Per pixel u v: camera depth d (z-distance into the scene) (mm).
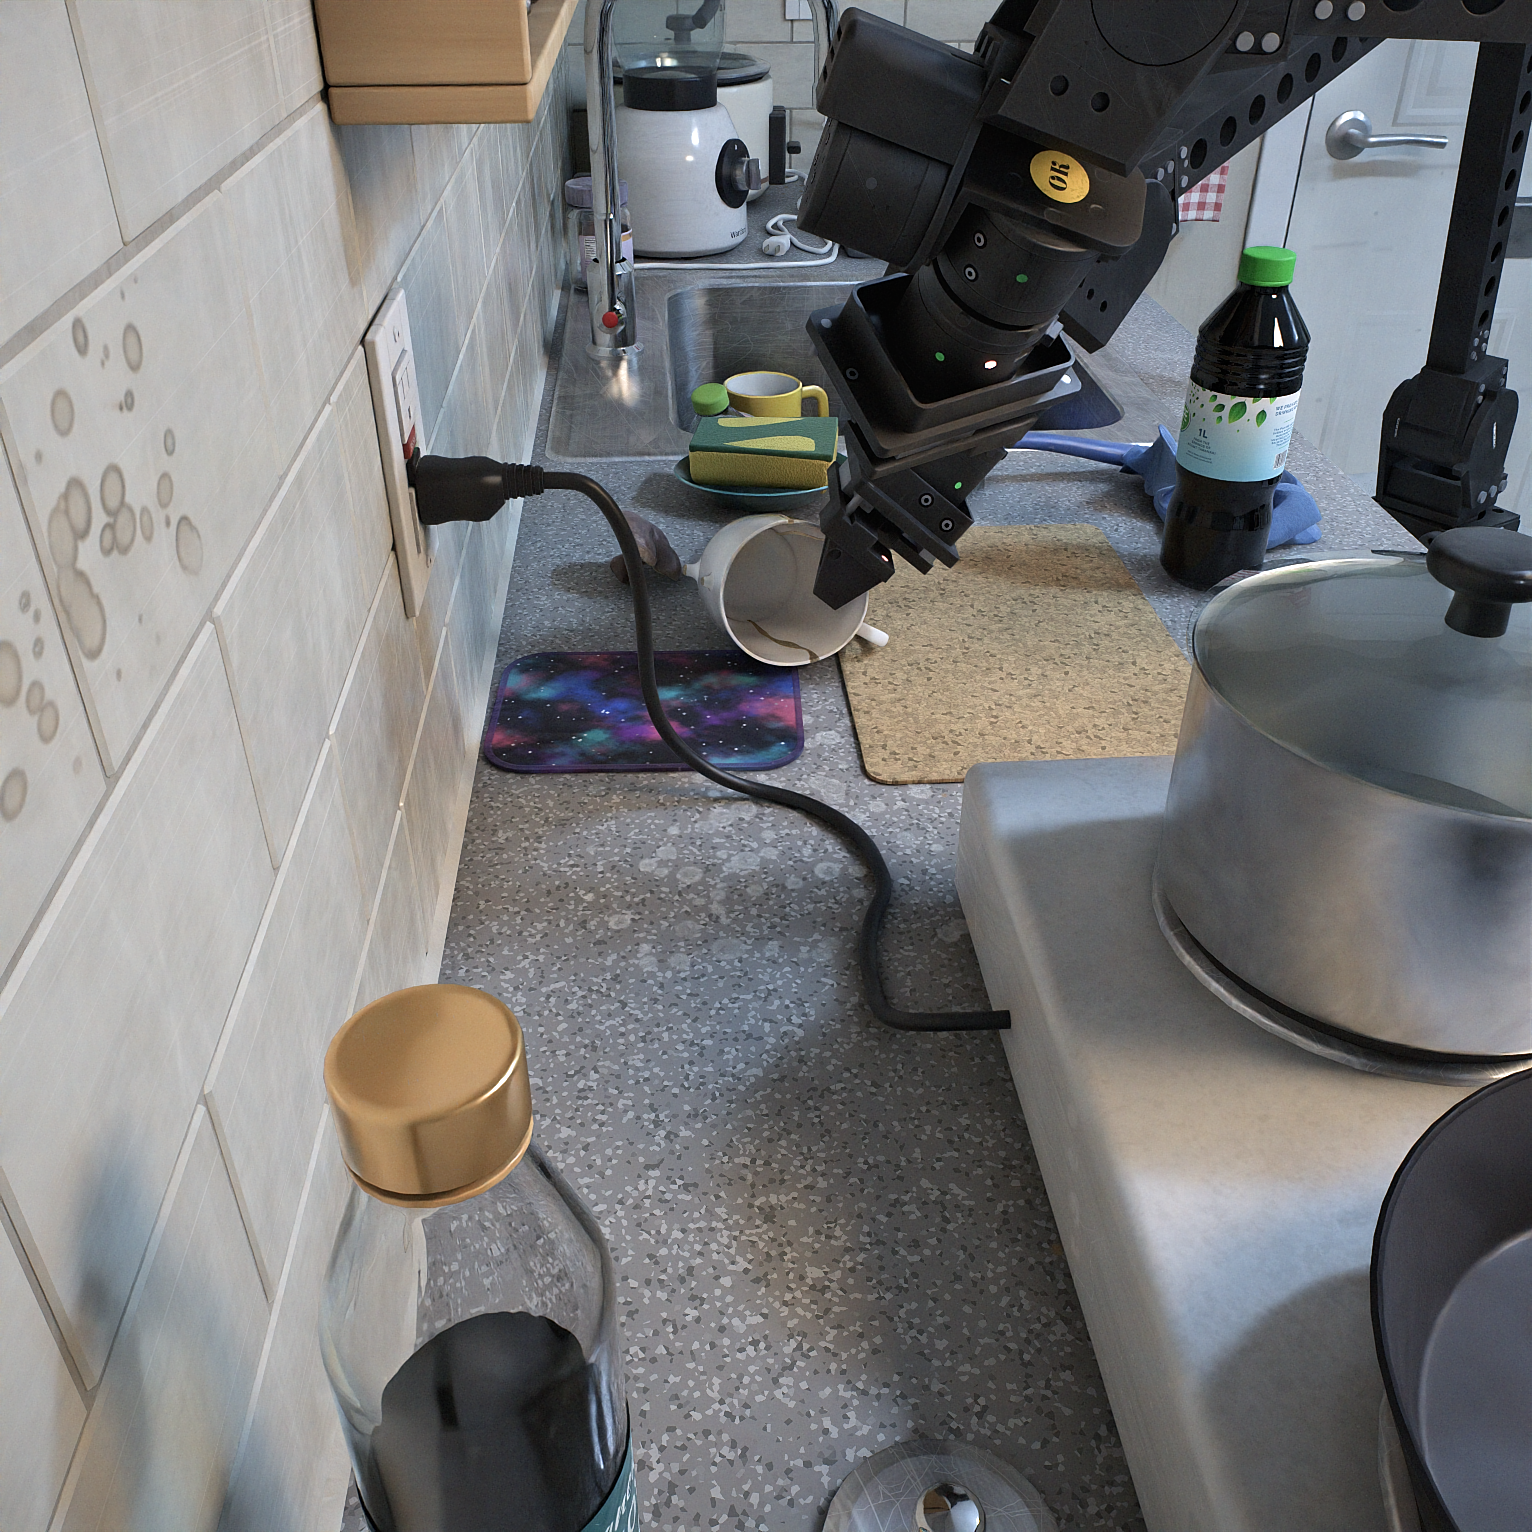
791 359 1526
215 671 333
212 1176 317
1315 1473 334
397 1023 246
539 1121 523
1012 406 599
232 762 343
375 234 541
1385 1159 413
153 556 296
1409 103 1990
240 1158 337
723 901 630
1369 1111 428
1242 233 2075
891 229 508
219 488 341
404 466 553
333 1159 425
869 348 575
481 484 567
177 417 313
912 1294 461
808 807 683
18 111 241
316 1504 392
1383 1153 415
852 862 654
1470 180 1034
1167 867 491
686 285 1480
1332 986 433
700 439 973
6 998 226
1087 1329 436
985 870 556
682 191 1528
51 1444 234
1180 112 767
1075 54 460
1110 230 504
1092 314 716
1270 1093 434
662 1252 474
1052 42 458
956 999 577
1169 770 584
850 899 632
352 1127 231
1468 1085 437
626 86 1523
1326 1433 342
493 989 582
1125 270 719
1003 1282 465
